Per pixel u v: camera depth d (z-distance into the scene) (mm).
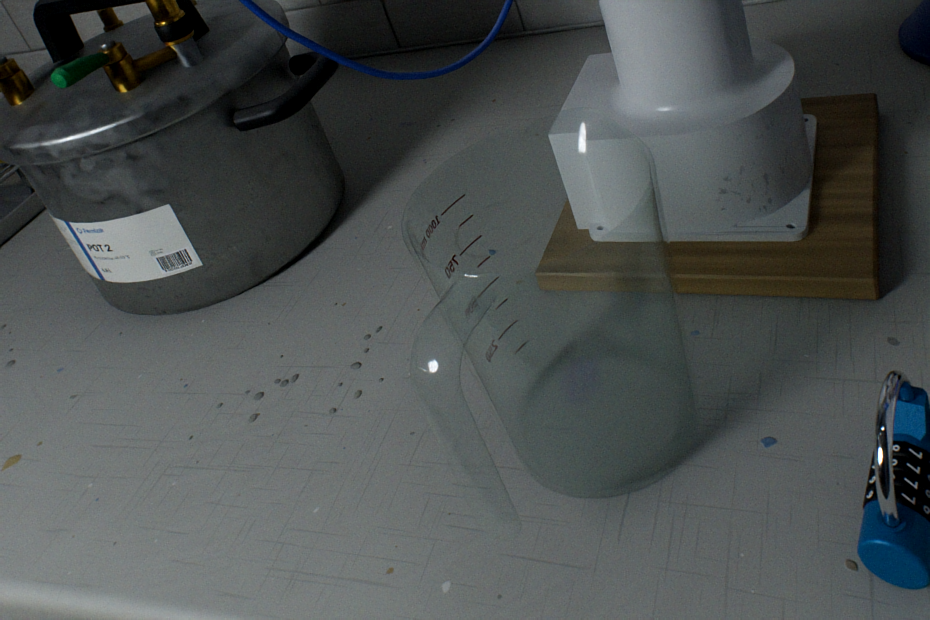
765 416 449
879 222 542
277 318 642
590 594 400
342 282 655
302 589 447
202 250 654
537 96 813
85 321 719
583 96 594
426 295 611
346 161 818
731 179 530
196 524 503
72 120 606
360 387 553
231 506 506
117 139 599
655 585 394
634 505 429
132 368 645
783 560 388
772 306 509
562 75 834
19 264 840
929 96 636
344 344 593
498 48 934
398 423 518
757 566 389
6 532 547
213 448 549
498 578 419
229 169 644
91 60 591
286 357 601
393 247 673
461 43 970
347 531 466
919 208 543
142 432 583
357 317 614
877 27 737
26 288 796
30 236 885
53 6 679
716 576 390
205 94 614
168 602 467
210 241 653
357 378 561
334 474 501
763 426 445
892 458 354
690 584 390
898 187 564
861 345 469
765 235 531
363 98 928
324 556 458
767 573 385
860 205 537
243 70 632
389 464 495
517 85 845
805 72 711
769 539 397
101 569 499
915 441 389
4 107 668
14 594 509
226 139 639
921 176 567
